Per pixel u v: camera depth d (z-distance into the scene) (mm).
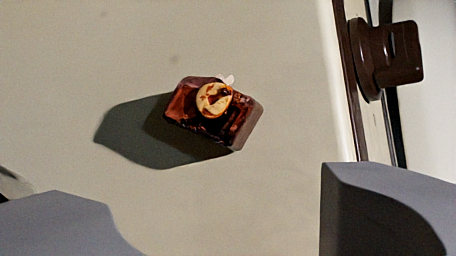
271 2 350
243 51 348
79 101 366
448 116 510
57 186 359
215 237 332
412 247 158
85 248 144
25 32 384
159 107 354
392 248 166
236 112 327
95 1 376
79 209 168
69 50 374
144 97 357
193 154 343
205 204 337
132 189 348
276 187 329
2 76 382
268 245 324
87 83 367
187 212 338
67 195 181
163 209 342
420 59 402
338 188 181
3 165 370
